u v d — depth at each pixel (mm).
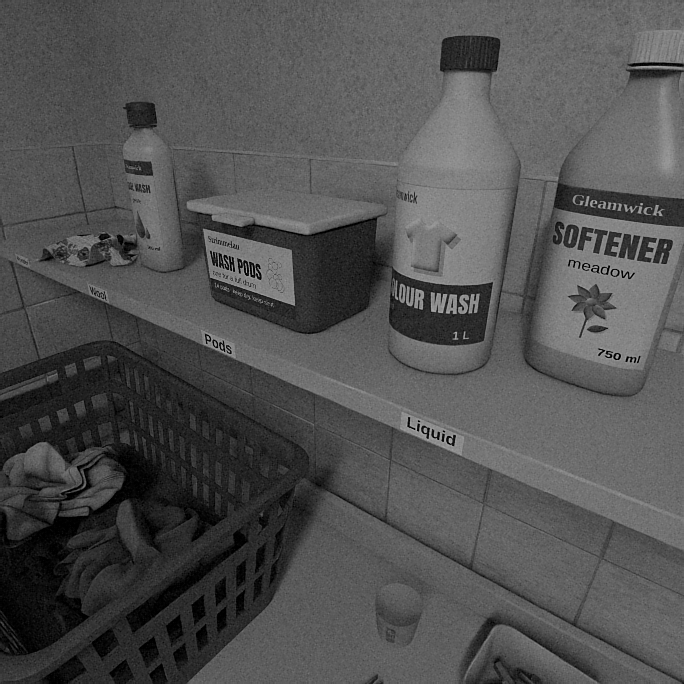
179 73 726
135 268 647
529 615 621
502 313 517
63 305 930
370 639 647
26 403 922
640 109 300
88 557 594
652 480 281
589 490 282
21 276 853
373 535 763
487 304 370
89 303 973
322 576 737
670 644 549
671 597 528
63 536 747
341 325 482
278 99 630
